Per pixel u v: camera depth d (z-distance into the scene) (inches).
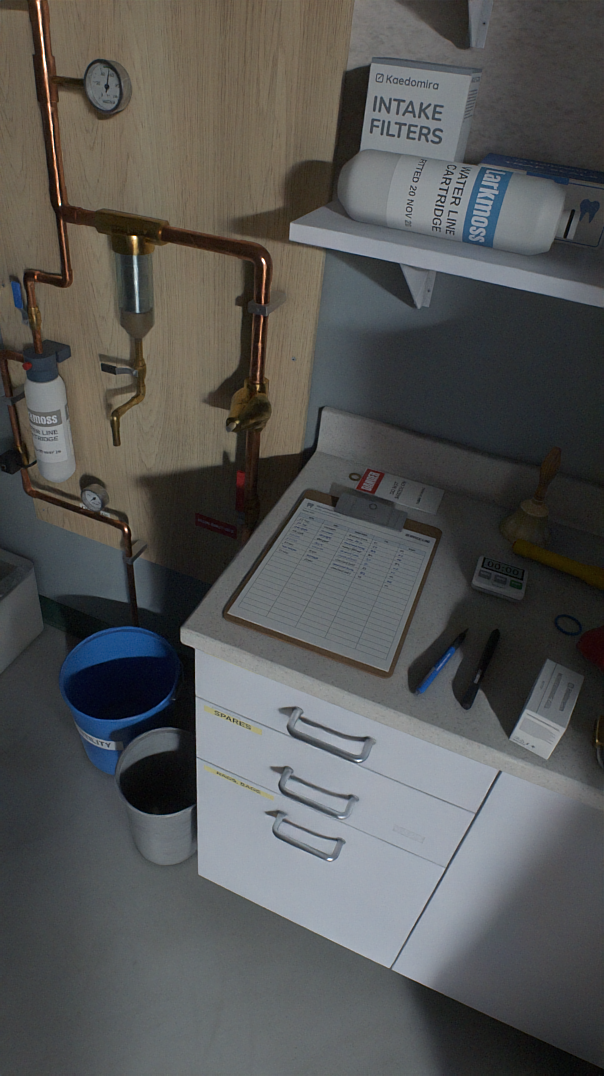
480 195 26.15
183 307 44.26
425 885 38.04
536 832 31.17
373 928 43.98
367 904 42.32
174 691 57.11
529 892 34.23
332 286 39.98
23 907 51.37
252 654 31.26
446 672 31.34
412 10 30.66
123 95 35.05
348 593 34.82
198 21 33.99
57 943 49.58
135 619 62.64
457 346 38.93
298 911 47.28
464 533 40.05
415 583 35.87
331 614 33.51
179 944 50.33
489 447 41.69
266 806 40.28
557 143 31.34
